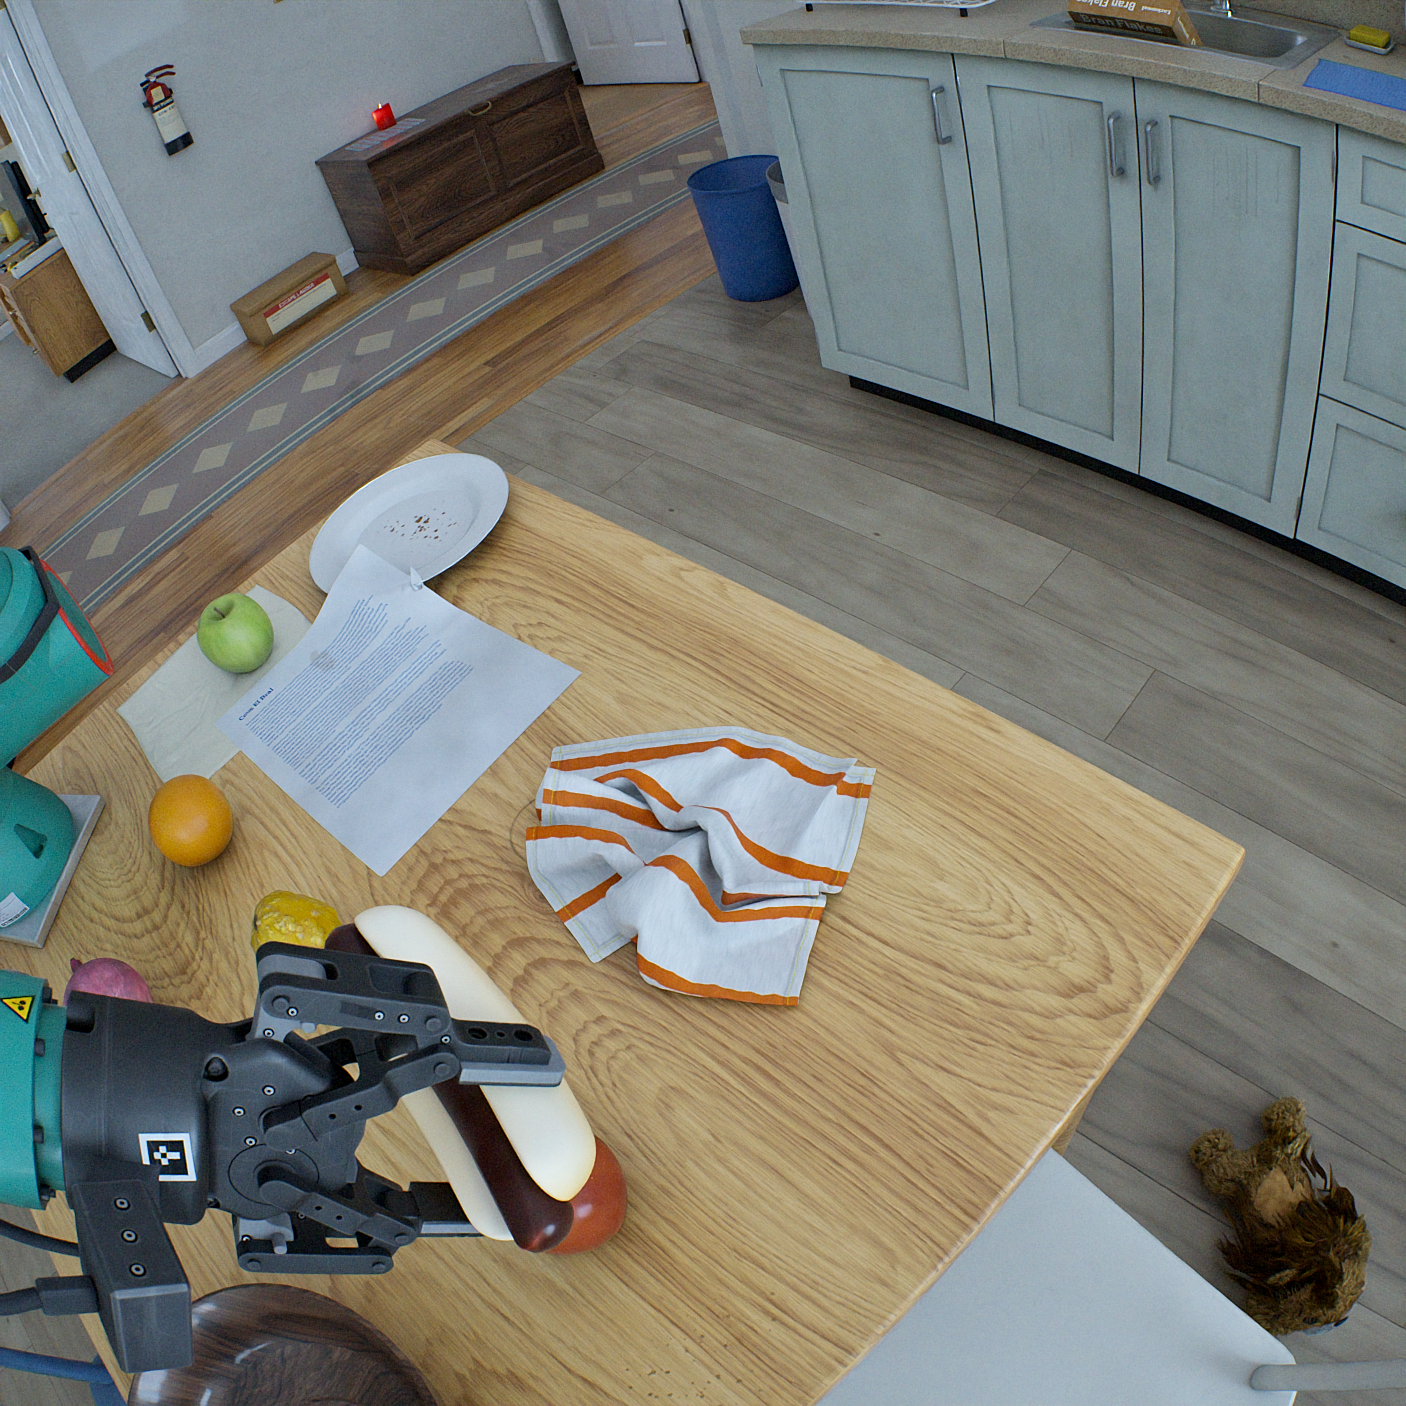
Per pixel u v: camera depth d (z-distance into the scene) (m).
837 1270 0.447
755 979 0.568
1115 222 1.409
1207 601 1.634
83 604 2.545
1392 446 1.269
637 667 0.768
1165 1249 0.637
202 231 3.252
